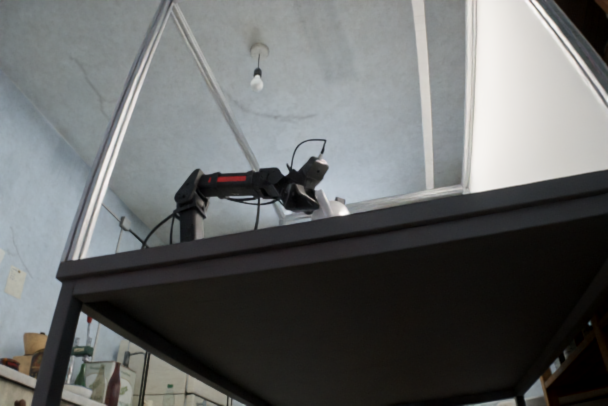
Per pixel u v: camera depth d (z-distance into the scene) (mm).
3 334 1853
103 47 2036
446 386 1330
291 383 1213
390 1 1889
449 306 782
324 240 583
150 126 2493
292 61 2161
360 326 847
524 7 893
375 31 2022
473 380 1288
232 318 801
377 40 2064
